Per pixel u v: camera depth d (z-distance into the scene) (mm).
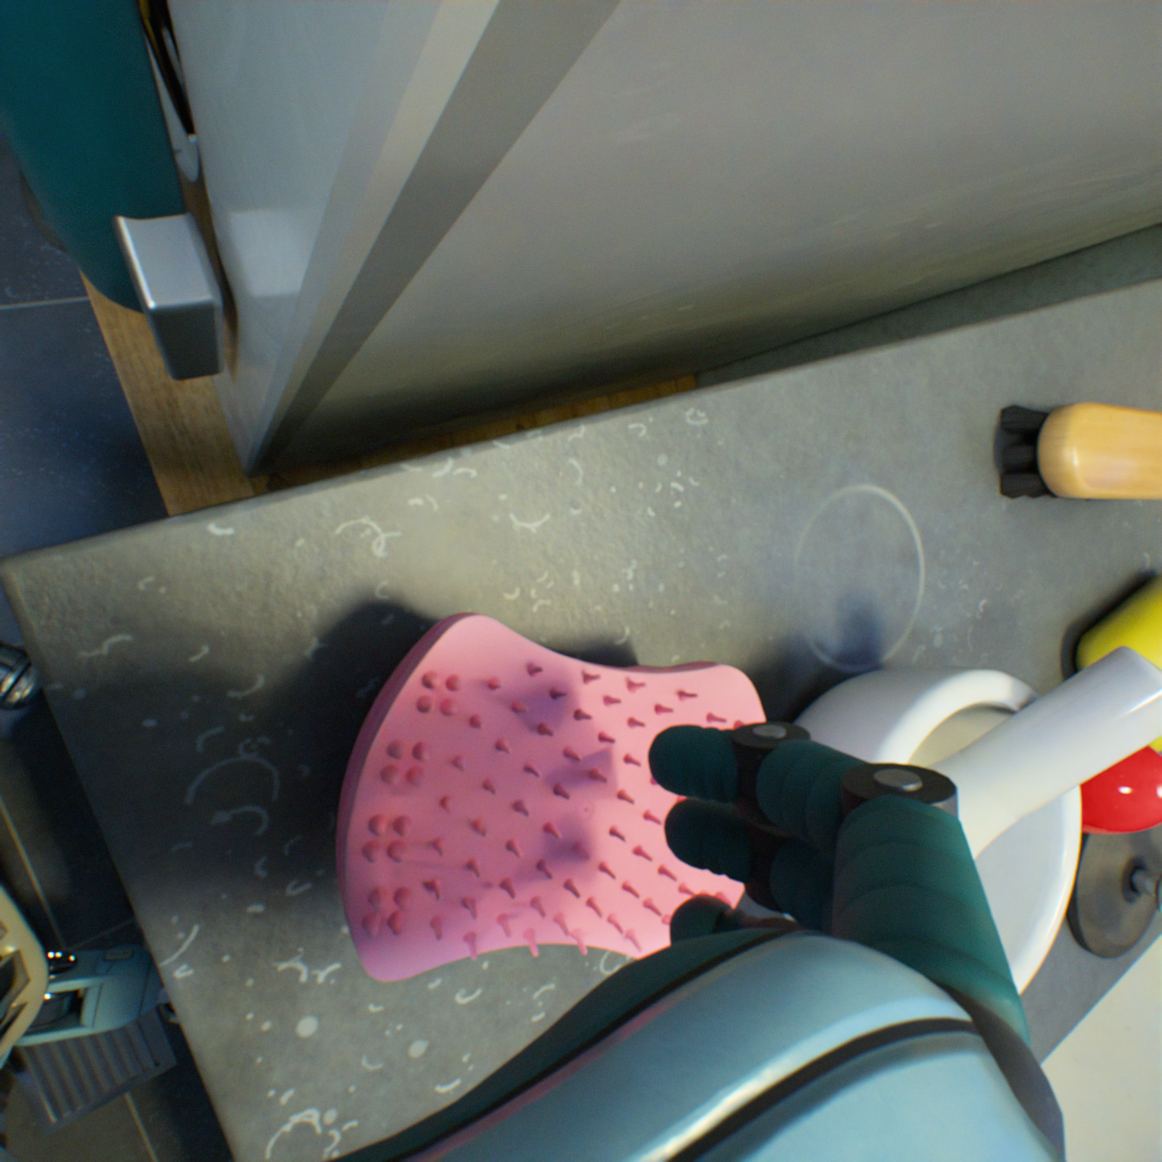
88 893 901
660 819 150
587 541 184
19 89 179
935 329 622
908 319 642
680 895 153
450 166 89
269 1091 152
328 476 718
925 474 245
